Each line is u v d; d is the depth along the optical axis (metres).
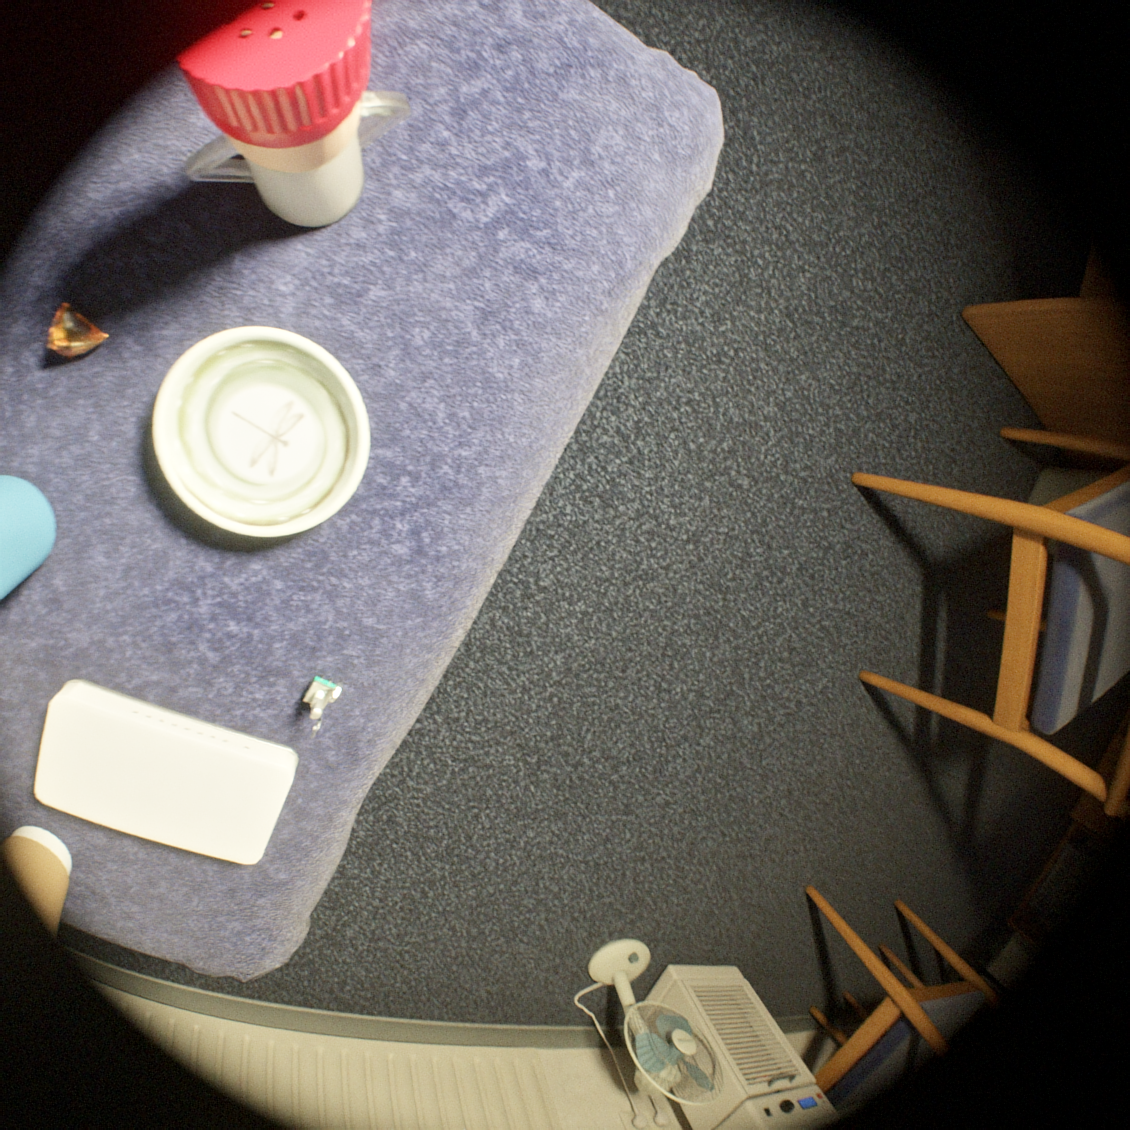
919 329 1.150
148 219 0.224
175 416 0.234
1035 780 1.873
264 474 0.260
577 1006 1.395
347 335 0.266
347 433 0.262
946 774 1.629
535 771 1.142
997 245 1.165
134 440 0.248
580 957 1.340
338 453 0.265
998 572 1.449
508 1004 1.315
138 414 0.246
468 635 1.019
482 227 0.270
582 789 1.191
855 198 1.022
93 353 0.232
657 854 1.315
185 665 0.280
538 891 1.234
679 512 1.085
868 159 1.009
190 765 0.274
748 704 1.272
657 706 1.193
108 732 0.257
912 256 1.098
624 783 1.222
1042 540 0.822
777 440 1.110
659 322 0.972
